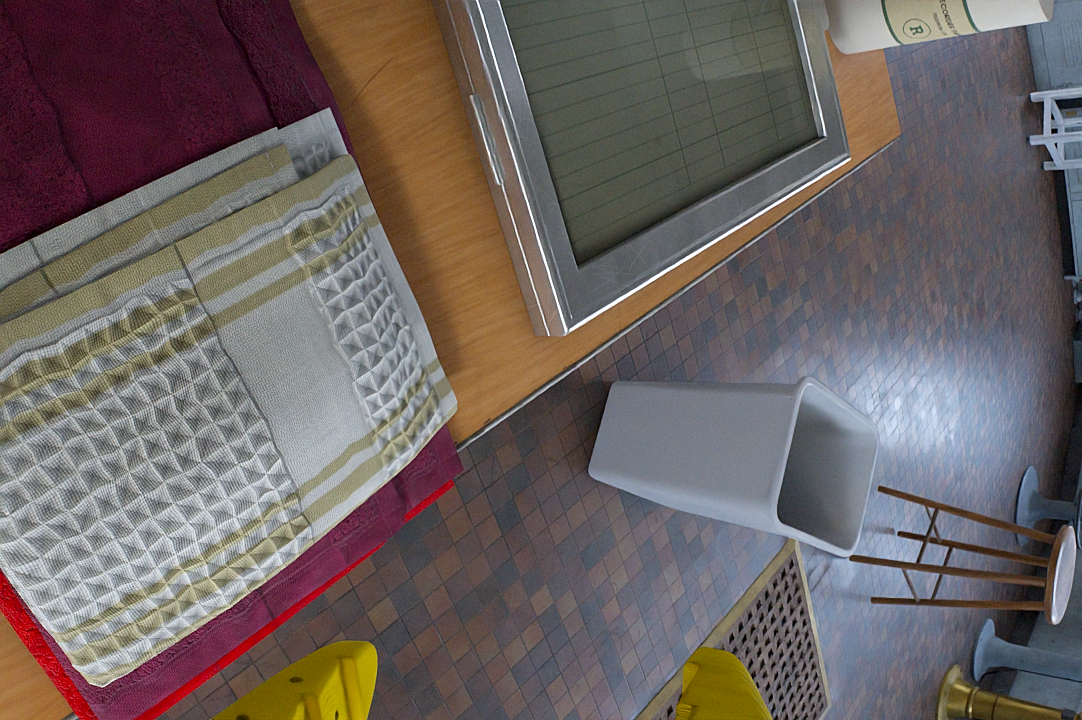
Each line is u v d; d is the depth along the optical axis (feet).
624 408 5.990
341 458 0.846
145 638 0.709
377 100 1.014
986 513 12.986
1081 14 13.944
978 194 12.250
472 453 5.269
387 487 0.980
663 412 5.724
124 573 0.676
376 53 1.009
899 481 10.148
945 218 11.147
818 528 5.873
